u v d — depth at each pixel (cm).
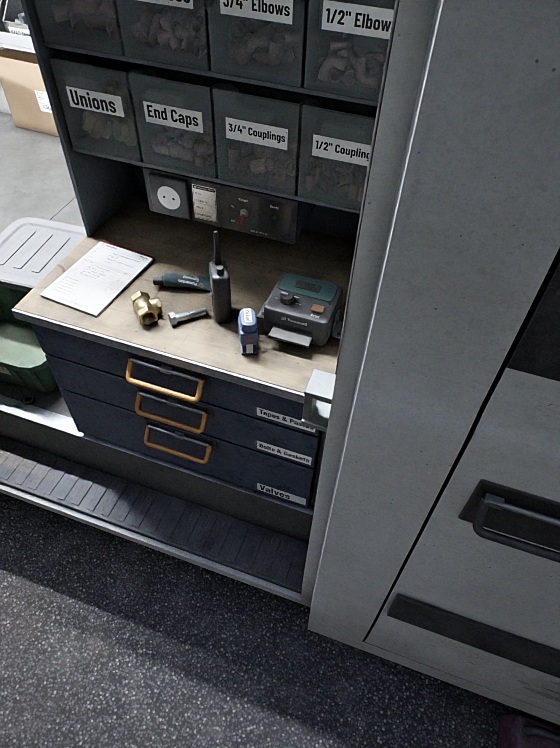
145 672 156.7
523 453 58.3
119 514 144.8
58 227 162.9
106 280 113.9
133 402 120.2
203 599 170.4
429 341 52.2
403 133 44.6
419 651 112.3
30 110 240.0
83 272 115.4
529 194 39.6
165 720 149.2
